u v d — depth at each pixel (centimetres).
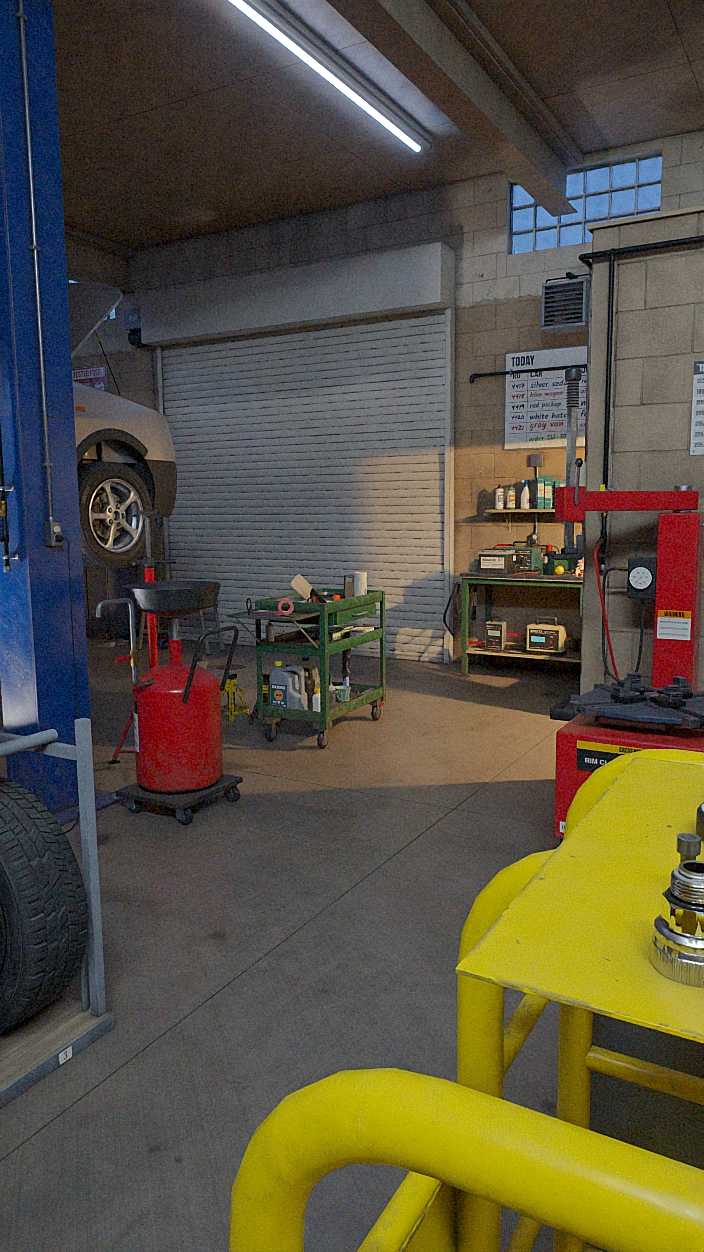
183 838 364.3
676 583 350.7
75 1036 221.8
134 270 893.3
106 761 476.3
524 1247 103.0
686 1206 39.1
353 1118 47.1
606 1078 136.0
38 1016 230.7
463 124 509.2
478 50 491.9
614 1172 40.9
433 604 762.9
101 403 497.1
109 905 303.5
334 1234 165.5
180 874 328.6
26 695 381.1
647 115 593.0
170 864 337.9
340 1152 47.7
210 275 846.2
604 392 383.4
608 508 343.5
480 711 583.6
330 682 565.5
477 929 83.4
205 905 302.8
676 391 368.5
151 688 378.5
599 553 392.8
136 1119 197.1
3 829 209.6
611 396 382.1
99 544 502.2
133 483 520.7
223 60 515.0
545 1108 199.4
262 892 312.6
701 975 55.1
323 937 279.5
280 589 844.0
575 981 56.0
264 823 380.7
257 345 826.9
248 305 792.5
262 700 506.6
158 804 380.8
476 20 470.0
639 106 579.4
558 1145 42.5
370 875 326.1
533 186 609.6
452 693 640.3
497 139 530.6
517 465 715.1
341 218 767.4
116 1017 236.7
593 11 467.2
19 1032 223.7
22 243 357.1
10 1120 197.1
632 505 345.1
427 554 760.6
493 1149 43.2
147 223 808.2
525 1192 42.0
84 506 487.9
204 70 526.4
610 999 54.0
